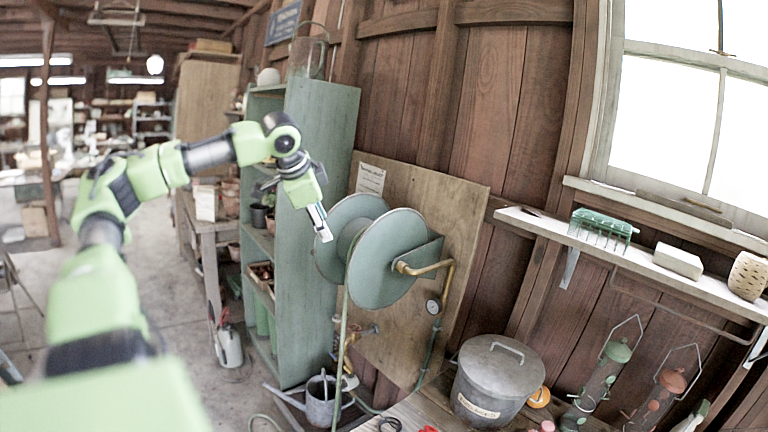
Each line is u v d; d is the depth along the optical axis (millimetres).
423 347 1135
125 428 78
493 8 851
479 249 1056
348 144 1353
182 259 2669
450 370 873
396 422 658
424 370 1111
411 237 937
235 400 1359
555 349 846
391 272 888
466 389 654
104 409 81
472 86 1010
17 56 1464
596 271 751
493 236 1011
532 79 845
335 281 1014
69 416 67
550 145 834
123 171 340
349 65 1430
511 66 891
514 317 870
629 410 633
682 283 383
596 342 742
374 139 1409
